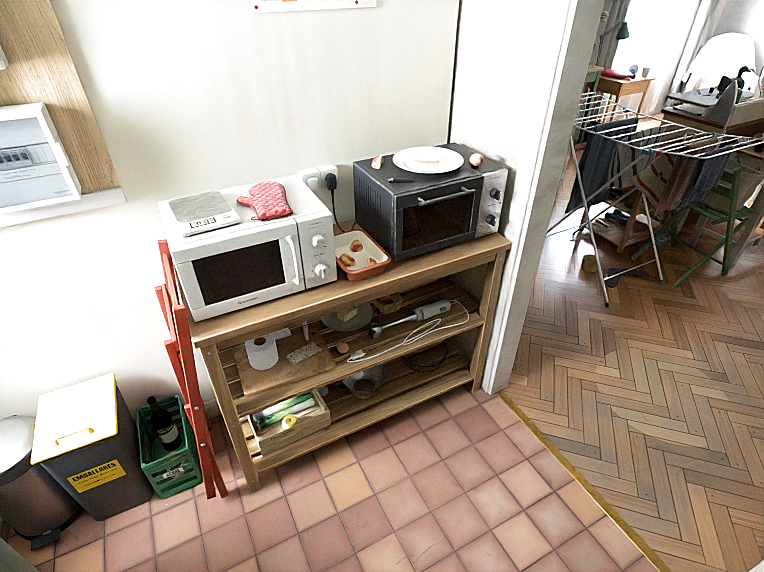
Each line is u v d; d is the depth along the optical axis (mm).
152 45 1216
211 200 1313
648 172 2439
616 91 4421
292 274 1347
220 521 1673
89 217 1373
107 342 1623
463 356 2194
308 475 1819
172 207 1278
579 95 1358
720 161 2104
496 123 1580
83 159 1270
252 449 1787
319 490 1767
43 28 1085
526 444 1928
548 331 2504
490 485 1780
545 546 1596
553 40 1256
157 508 1713
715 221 2597
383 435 1968
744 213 2659
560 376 2237
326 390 1992
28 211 1264
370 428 1997
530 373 2254
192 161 1424
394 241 1473
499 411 2068
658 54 5235
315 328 1813
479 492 1757
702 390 2161
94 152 1273
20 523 1546
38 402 1559
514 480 1797
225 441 1948
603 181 2768
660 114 5849
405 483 1789
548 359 2331
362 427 1877
